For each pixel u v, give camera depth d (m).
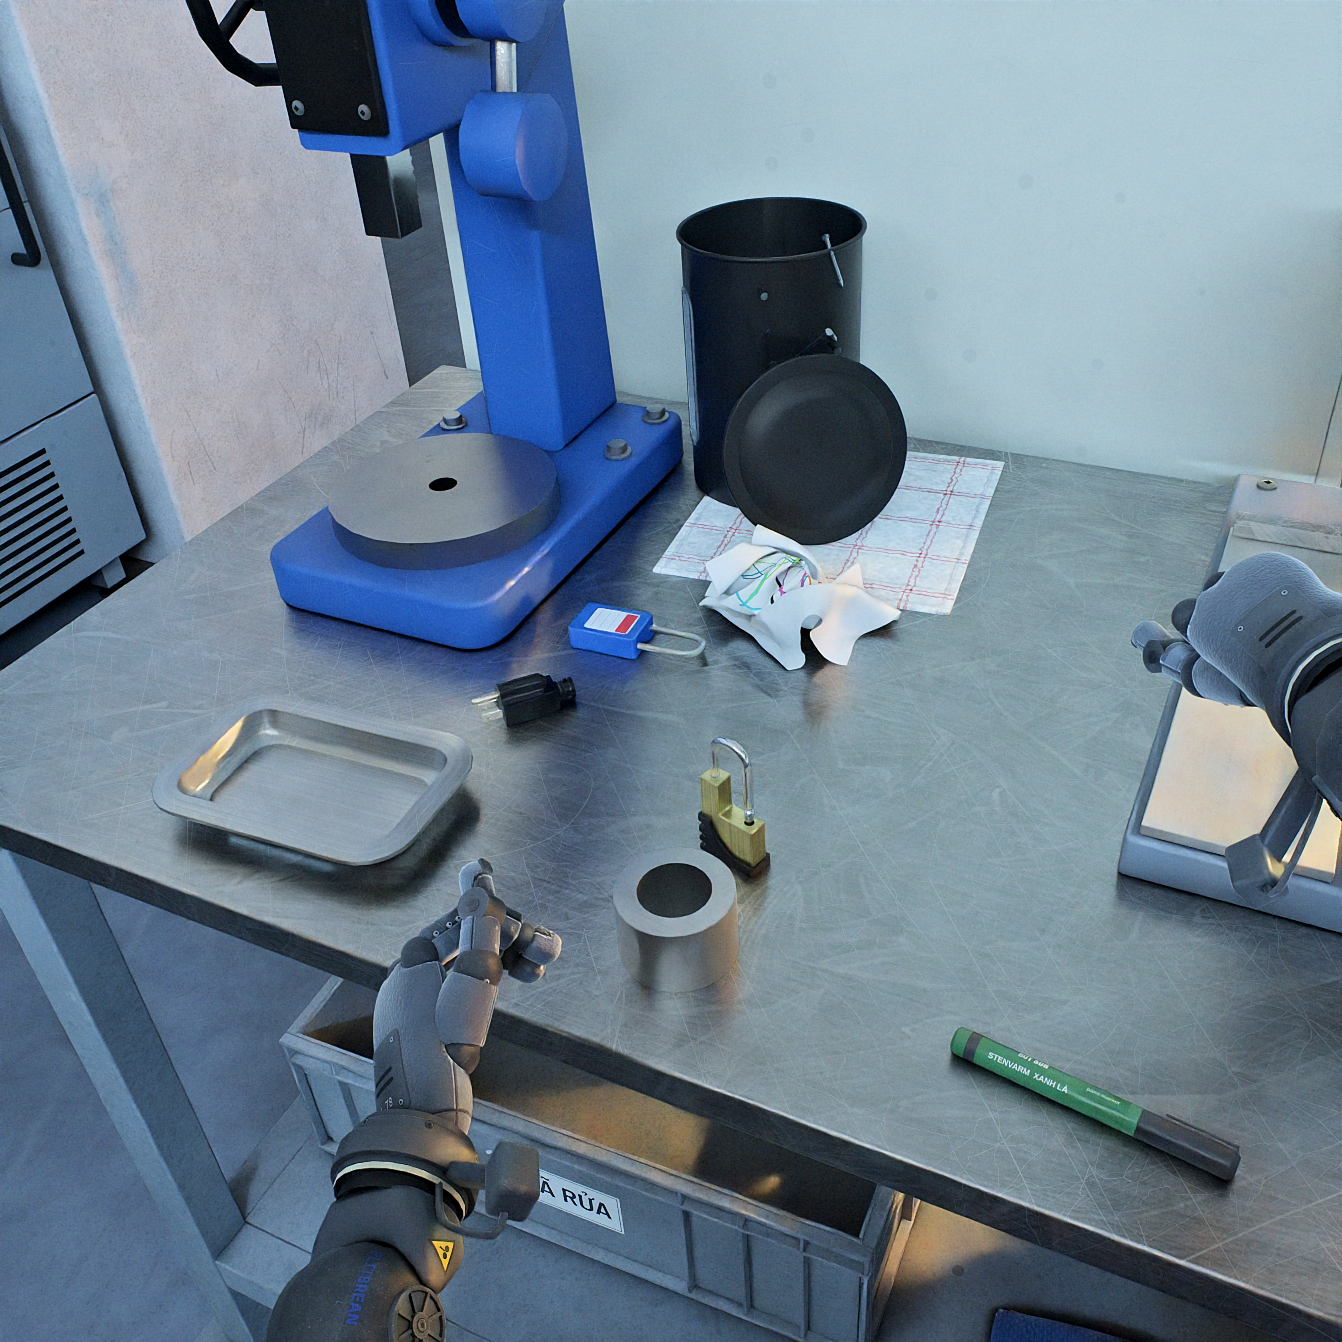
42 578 2.493
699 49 1.167
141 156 2.437
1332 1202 0.620
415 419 1.370
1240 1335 1.212
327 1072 1.311
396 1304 0.516
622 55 1.202
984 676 0.961
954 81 1.088
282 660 1.032
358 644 1.043
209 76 2.537
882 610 0.999
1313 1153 0.641
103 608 1.110
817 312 1.063
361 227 3.018
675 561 1.109
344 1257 0.533
